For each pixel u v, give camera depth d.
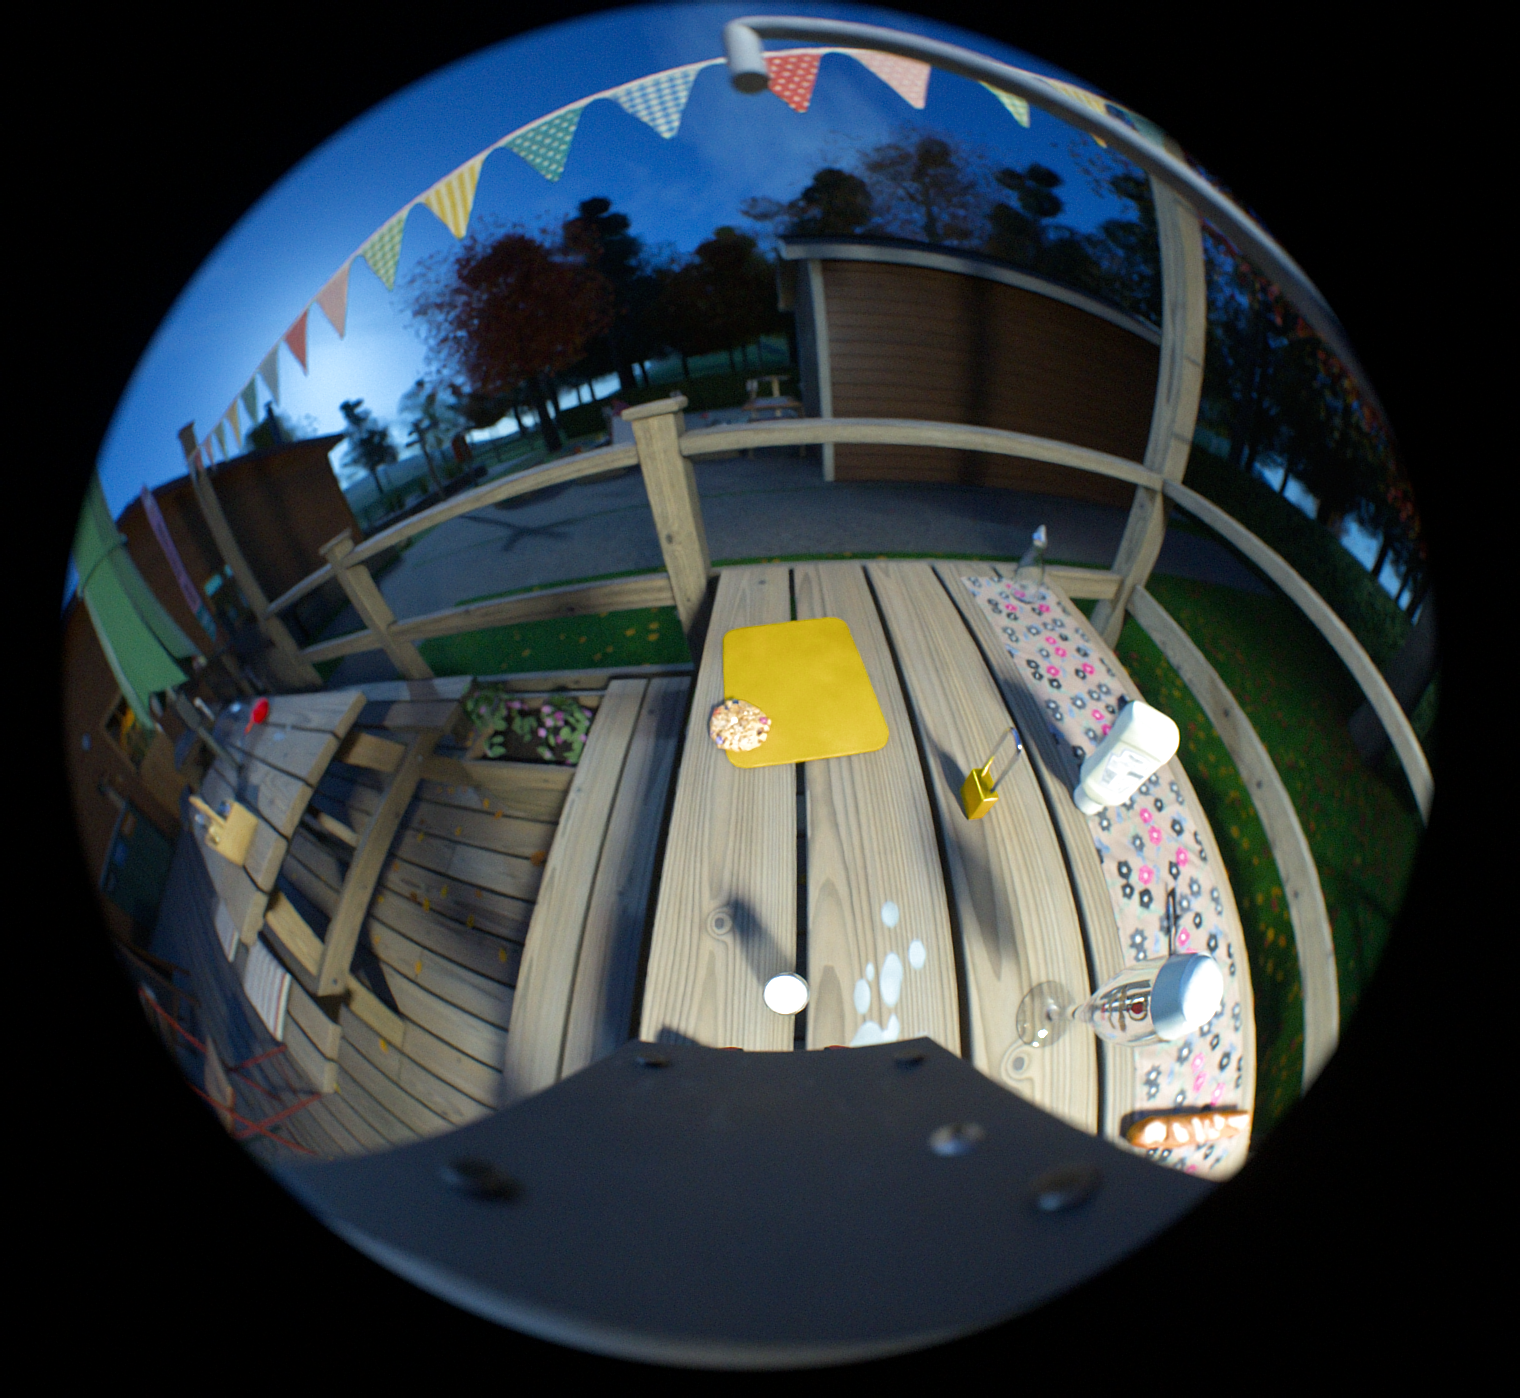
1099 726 0.399
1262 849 0.527
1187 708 1.118
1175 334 0.264
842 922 0.307
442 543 4.344
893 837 0.359
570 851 0.682
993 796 0.325
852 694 0.496
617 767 0.822
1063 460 0.589
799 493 3.195
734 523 2.811
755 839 0.378
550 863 0.664
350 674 2.200
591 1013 0.457
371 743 0.831
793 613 1.894
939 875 0.322
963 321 2.082
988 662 0.520
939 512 2.715
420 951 0.823
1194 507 0.451
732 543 2.549
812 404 3.781
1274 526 1.415
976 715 0.450
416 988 0.720
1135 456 2.474
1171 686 1.228
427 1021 0.643
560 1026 0.435
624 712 0.938
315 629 3.378
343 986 0.449
